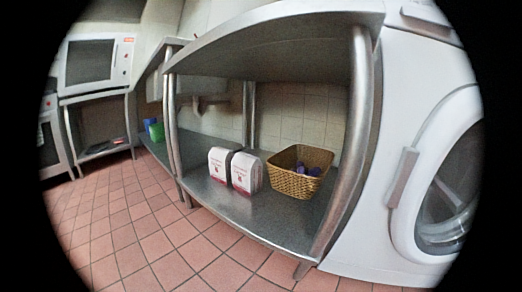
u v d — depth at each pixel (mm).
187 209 645
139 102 1431
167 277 256
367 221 226
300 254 272
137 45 1075
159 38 1314
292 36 211
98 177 649
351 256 258
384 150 190
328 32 166
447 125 76
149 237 396
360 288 216
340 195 196
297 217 410
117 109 1148
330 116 750
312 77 611
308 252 265
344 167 188
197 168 704
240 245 479
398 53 124
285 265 385
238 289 282
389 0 81
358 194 263
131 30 879
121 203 516
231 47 280
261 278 332
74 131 544
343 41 182
